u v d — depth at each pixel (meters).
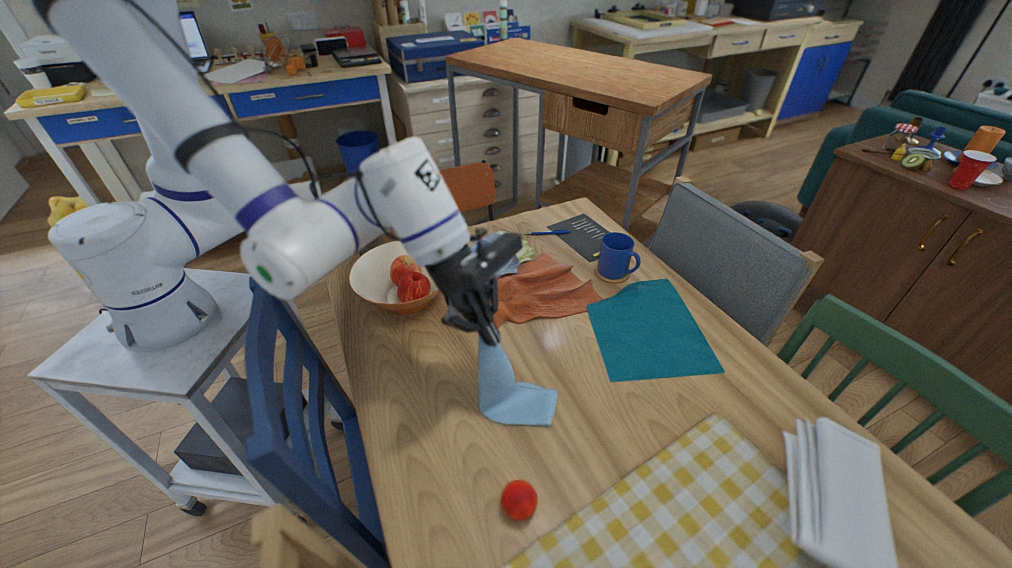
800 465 0.682
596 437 0.790
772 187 3.046
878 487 0.657
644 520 0.669
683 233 1.193
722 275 1.112
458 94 2.334
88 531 1.360
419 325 1.006
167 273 0.936
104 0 0.526
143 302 0.915
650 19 2.961
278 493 1.227
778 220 2.387
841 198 1.721
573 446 0.777
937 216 1.462
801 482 0.657
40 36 1.938
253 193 0.573
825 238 1.822
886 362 0.832
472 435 0.794
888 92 3.983
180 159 0.560
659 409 0.834
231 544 1.331
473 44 2.289
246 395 1.365
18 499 1.435
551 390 0.847
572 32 3.138
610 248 1.064
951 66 3.595
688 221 1.172
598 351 0.945
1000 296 1.374
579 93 1.615
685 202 1.173
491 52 2.019
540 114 1.781
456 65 1.957
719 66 3.914
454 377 0.893
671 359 0.926
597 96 1.573
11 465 1.524
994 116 1.889
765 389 0.868
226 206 0.581
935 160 1.596
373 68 2.125
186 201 0.923
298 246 0.578
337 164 2.975
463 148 2.534
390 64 2.456
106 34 0.520
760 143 3.625
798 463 0.698
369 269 1.061
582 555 0.632
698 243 1.155
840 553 0.583
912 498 0.706
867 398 1.724
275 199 0.585
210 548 1.323
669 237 1.249
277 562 0.493
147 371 0.925
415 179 0.596
